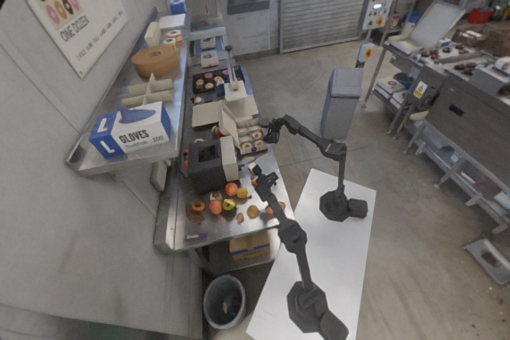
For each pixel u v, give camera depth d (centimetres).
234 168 118.7
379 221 203.7
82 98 70.9
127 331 71.9
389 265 178.1
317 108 331.3
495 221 195.3
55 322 48.7
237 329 158.2
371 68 400.8
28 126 51.0
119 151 64.3
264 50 470.1
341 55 448.1
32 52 55.7
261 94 371.7
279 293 100.6
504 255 176.5
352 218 122.2
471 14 492.1
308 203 131.0
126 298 74.8
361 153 262.6
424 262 177.6
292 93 365.7
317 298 85.9
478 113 173.8
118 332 67.7
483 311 154.0
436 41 228.7
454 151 222.4
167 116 71.6
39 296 46.6
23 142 49.1
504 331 145.2
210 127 172.9
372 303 161.9
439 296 161.8
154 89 89.0
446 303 158.7
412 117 299.0
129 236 83.0
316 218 124.0
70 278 54.7
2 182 43.4
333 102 244.2
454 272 171.3
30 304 44.5
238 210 120.5
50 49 61.8
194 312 140.6
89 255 61.9
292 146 280.5
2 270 40.5
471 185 194.8
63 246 54.3
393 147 264.8
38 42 58.1
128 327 72.7
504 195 176.1
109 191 75.9
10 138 46.5
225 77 220.8
